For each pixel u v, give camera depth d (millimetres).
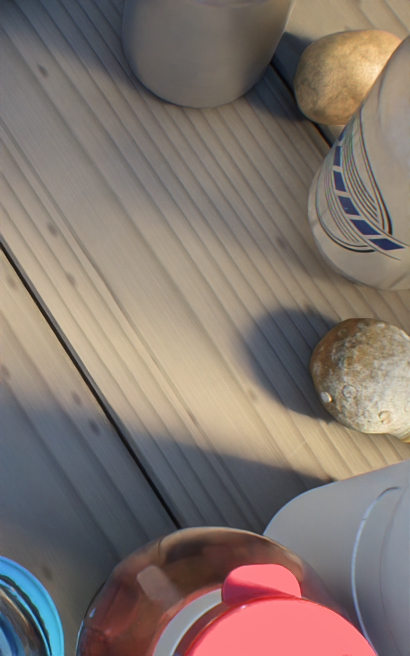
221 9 406
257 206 488
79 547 456
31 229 486
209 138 495
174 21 426
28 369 472
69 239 485
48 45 505
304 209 487
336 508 343
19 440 465
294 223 486
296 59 503
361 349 432
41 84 501
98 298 479
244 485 461
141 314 477
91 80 501
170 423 467
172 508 460
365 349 432
